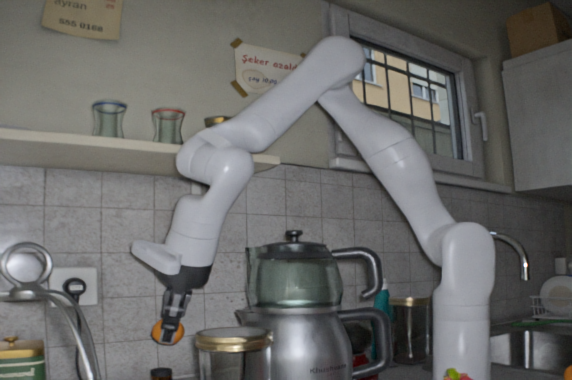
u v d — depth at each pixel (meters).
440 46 1.507
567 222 1.839
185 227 0.606
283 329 0.609
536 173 1.520
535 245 1.645
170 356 0.870
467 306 0.687
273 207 1.013
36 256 0.746
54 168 0.763
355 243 1.140
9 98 0.732
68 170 0.780
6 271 0.399
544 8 1.464
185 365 0.886
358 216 1.149
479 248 0.689
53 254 0.762
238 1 0.994
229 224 0.953
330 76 0.659
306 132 1.085
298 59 1.081
